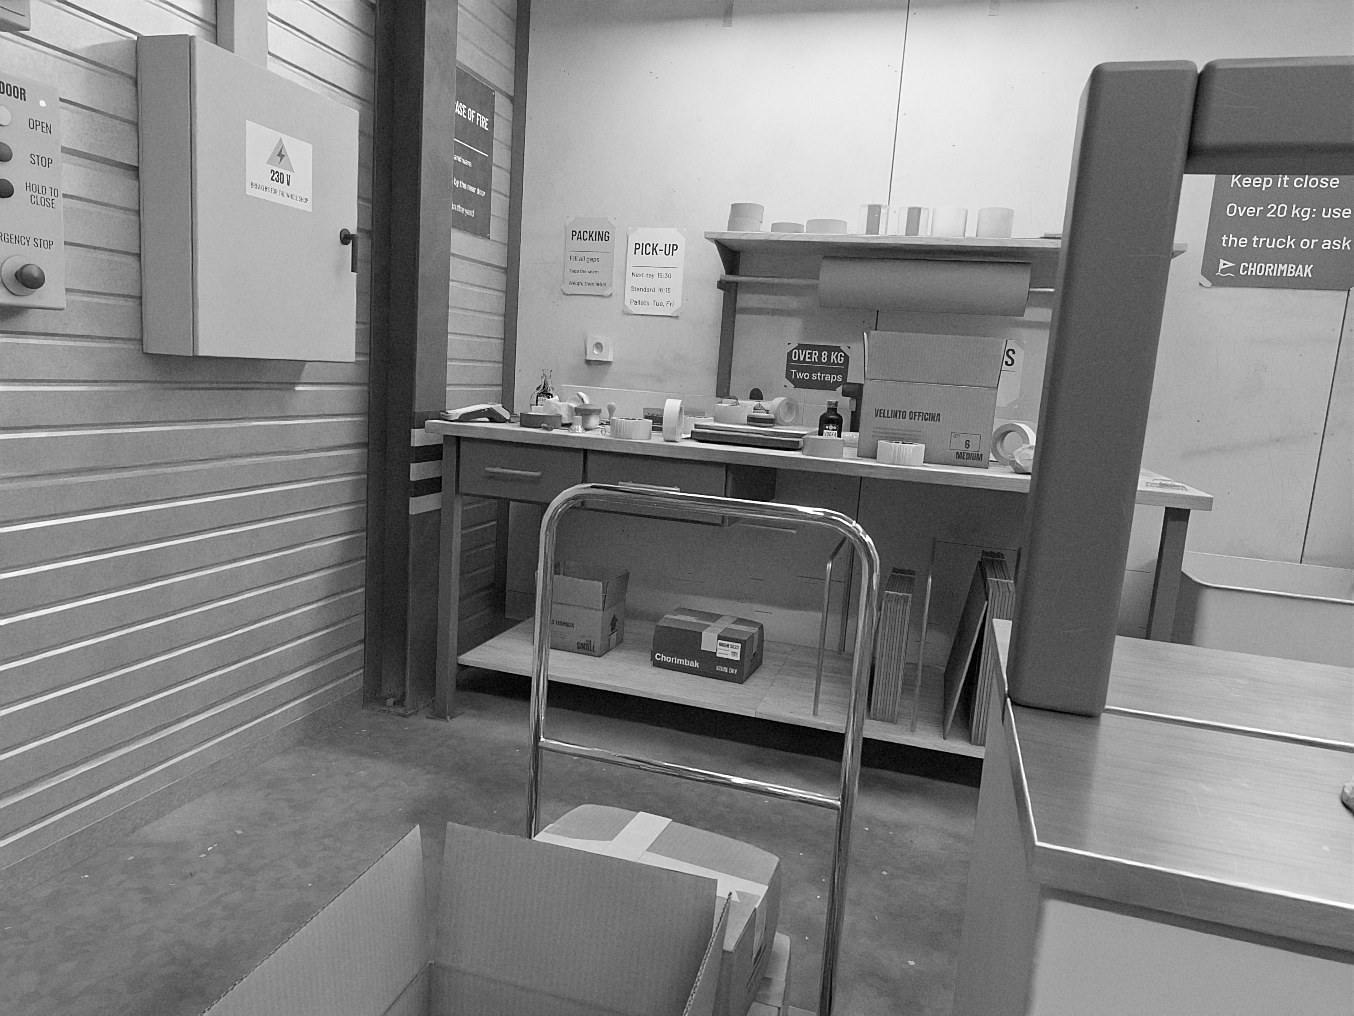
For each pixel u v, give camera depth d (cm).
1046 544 80.2
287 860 187.0
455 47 250.3
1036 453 83.4
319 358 212.5
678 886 89.3
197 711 208.6
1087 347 77.2
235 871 181.8
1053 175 268.3
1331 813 65.4
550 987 92.8
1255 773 71.6
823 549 302.6
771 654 291.2
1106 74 74.3
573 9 305.3
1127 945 58.2
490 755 242.9
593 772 237.2
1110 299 76.3
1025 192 271.1
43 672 169.3
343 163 213.1
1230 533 266.0
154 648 193.3
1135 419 76.8
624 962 90.8
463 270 296.4
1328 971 54.9
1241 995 56.5
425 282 248.7
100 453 175.8
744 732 270.8
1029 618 81.5
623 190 307.8
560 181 314.1
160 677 195.7
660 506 125.6
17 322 157.5
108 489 178.3
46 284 153.2
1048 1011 60.2
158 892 173.2
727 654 261.3
